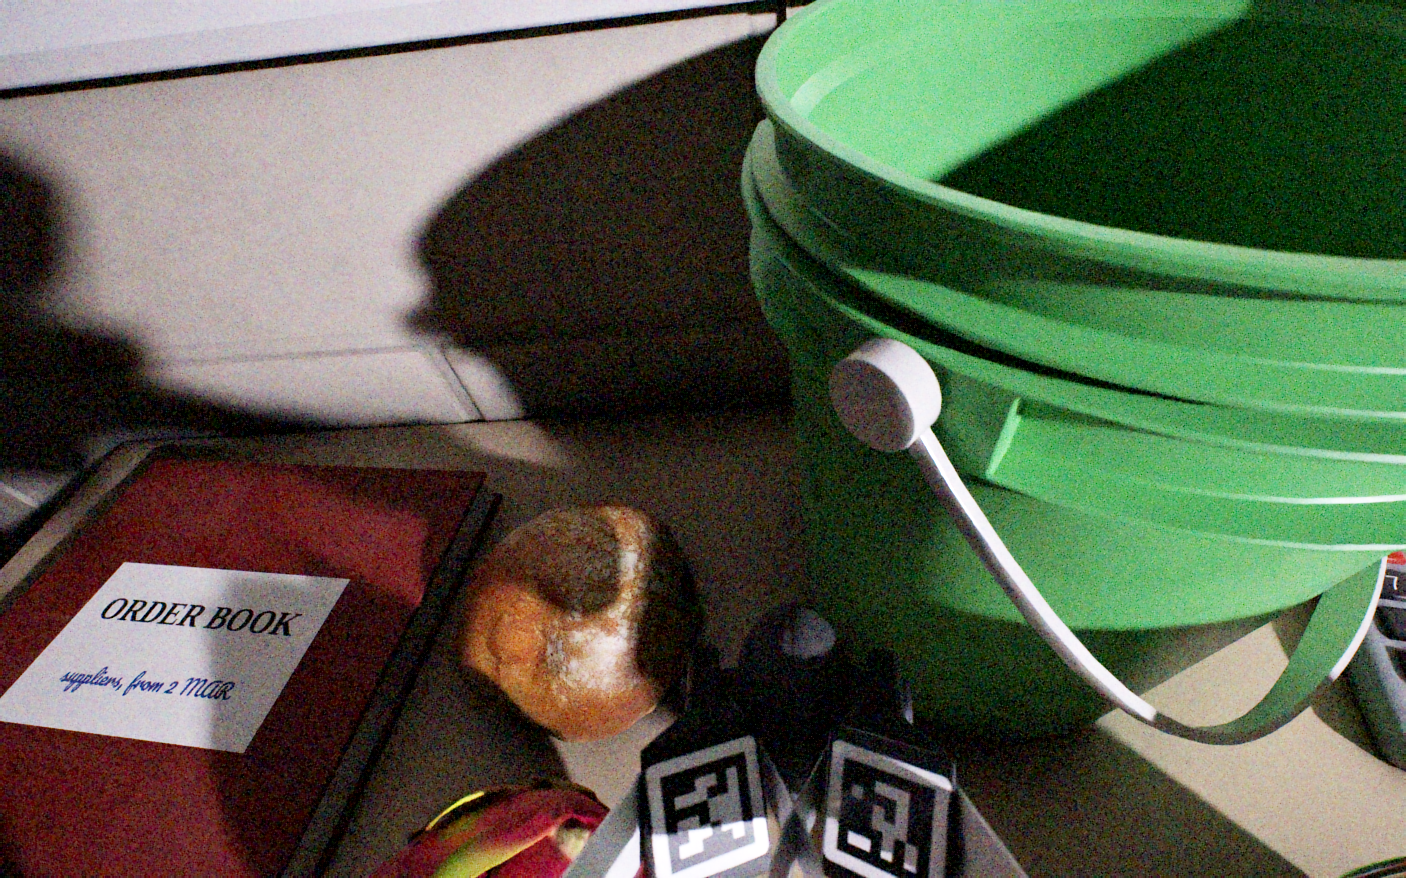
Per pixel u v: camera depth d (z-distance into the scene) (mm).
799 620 112
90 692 236
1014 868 65
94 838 200
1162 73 165
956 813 79
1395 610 211
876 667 107
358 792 220
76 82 217
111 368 333
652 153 233
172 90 219
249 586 263
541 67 210
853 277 88
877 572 156
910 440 82
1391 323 59
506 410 351
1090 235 62
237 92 219
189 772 212
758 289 128
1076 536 101
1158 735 208
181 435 376
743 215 252
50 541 324
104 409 358
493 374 328
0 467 407
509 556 214
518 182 243
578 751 224
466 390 344
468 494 286
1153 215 189
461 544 281
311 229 262
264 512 292
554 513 234
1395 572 219
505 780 220
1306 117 151
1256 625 127
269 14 189
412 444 346
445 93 217
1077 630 126
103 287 288
